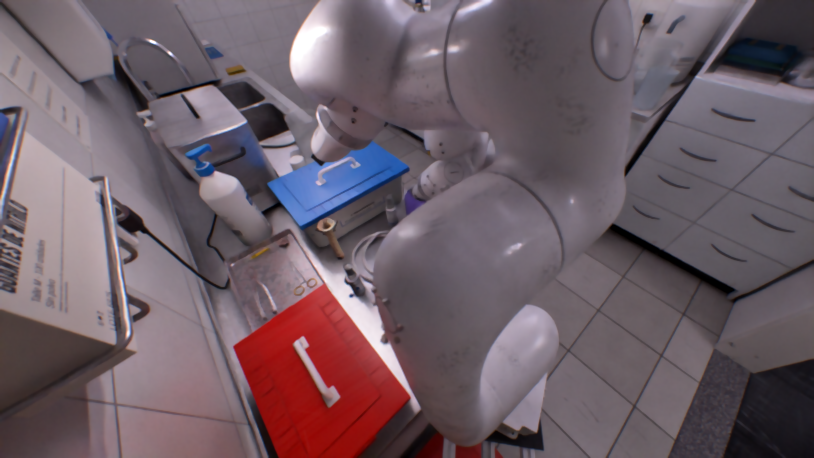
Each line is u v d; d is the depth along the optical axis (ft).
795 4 3.637
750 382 4.207
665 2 4.524
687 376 4.284
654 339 4.662
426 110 0.602
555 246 0.429
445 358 0.400
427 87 0.545
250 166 2.401
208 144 1.932
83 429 0.714
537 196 0.435
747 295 4.860
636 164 5.014
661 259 5.709
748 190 4.068
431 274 0.367
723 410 3.985
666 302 5.090
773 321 3.806
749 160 3.897
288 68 8.693
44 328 0.509
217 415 1.256
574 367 4.412
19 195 0.642
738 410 3.985
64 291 0.585
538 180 0.451
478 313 0.375
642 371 4.348
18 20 2.061
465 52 0.436
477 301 0.371
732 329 4.513
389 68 0.611
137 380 0.971
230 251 2.453
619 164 0.464
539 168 0.458
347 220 2.423
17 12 2.033
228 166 2.283
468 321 0.374
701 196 4.534
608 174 0.450
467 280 0.367
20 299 0.492
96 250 0.763
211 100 2.472
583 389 4.207
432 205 0.444
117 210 1.458
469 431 0.637
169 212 2.472
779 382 4.197
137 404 0.909
